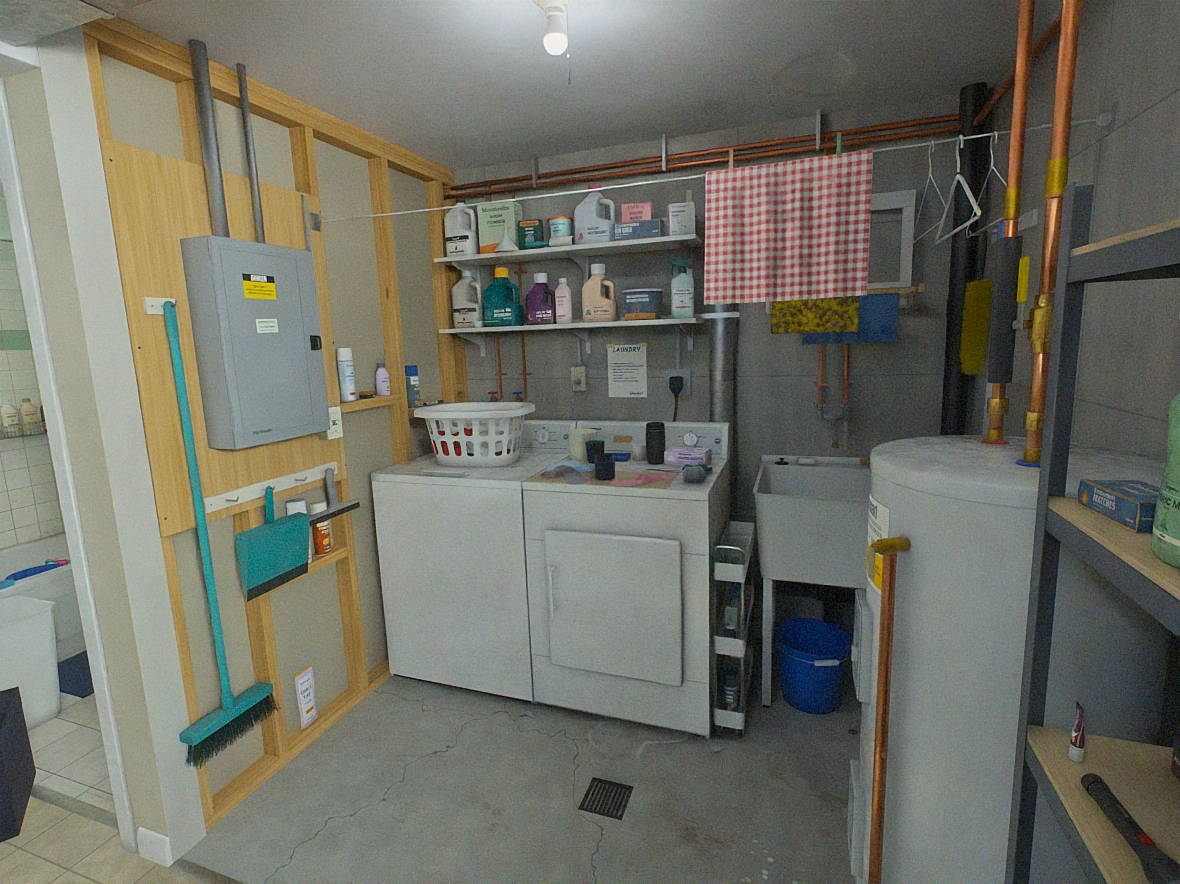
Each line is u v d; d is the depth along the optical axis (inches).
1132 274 28.26
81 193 55.37
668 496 76.73
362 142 91.12
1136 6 47.95
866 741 46.05
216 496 68.25
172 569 64.61
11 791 69.02
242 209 71.31
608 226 98.51
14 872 64.44
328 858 64.79
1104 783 27.46
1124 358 48.66
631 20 62.61
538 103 83.70
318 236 82.60
